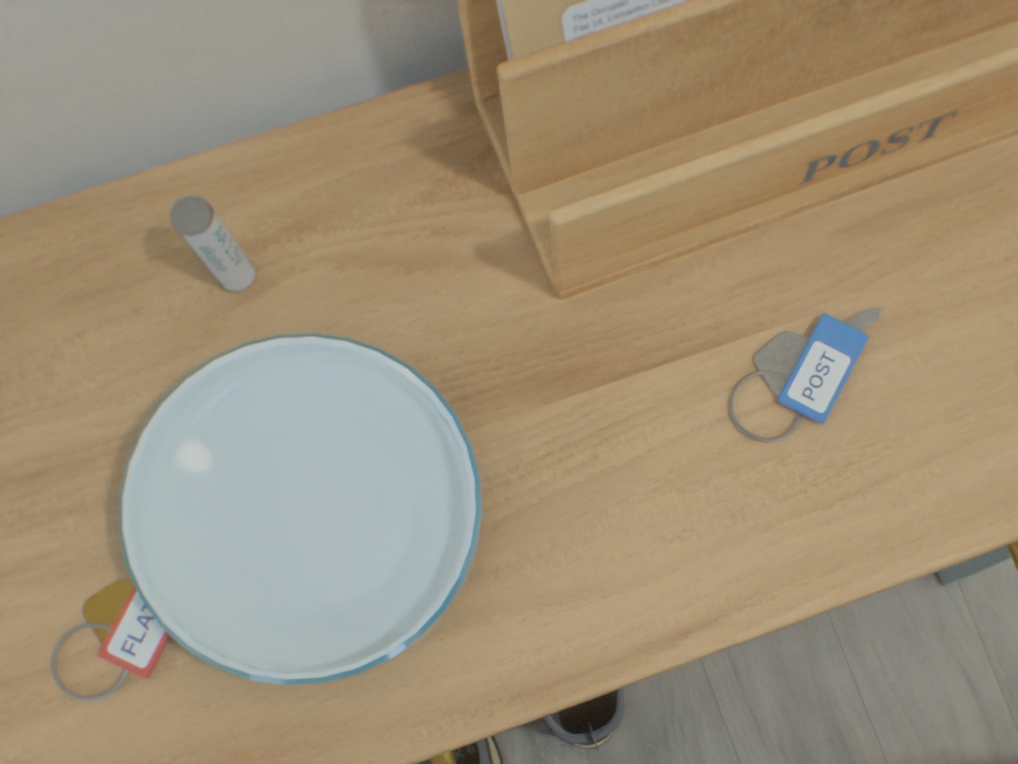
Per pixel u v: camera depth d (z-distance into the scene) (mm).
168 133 433
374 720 397
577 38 344
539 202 417
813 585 412
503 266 421
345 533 399
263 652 384
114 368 408
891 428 421
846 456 419
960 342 427
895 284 429
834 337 419
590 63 351
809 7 369
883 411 422
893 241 431
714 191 380
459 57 454
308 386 399
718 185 376
